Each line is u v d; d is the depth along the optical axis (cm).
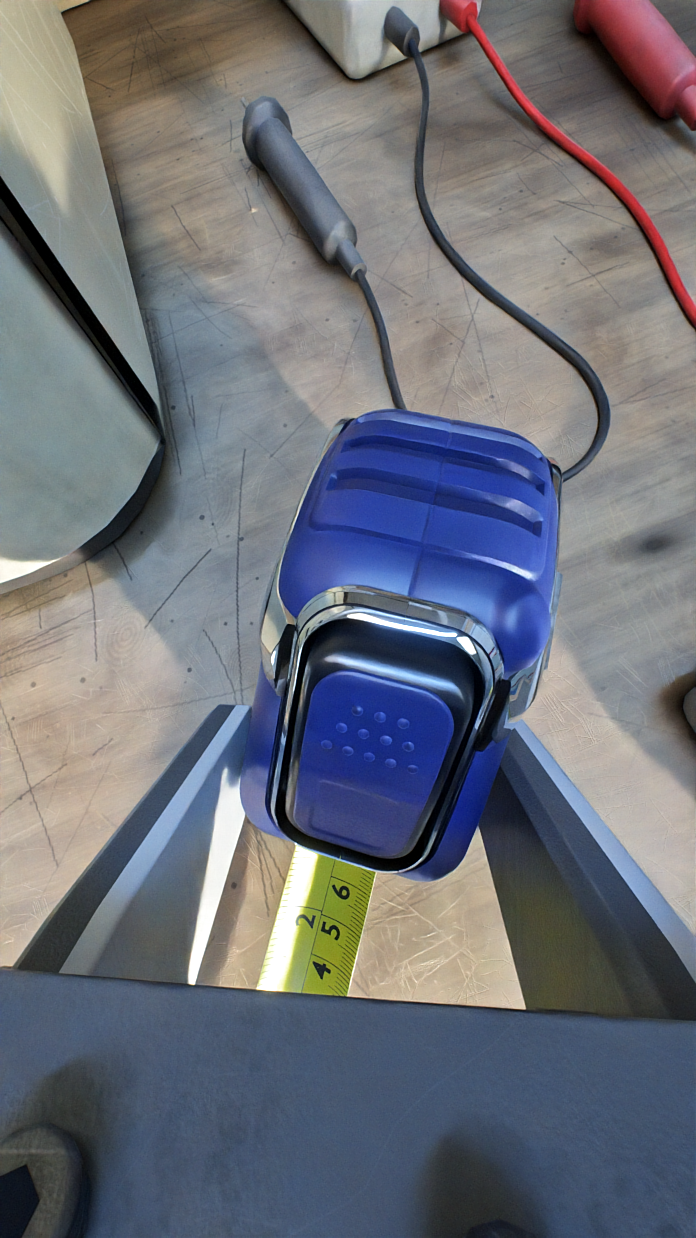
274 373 17.0
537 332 16.2
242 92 21.5
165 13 23.9
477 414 15.7
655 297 16.3
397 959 11.7
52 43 14.6
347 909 11.3
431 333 16.8
